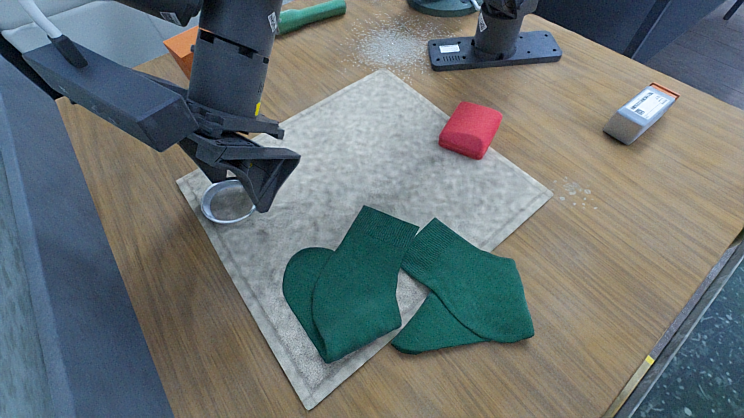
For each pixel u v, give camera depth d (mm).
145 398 243
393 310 281
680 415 262
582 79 455
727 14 1862
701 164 368
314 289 302
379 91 453
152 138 184
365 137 408
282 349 279
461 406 255
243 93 265
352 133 413
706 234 323
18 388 220
